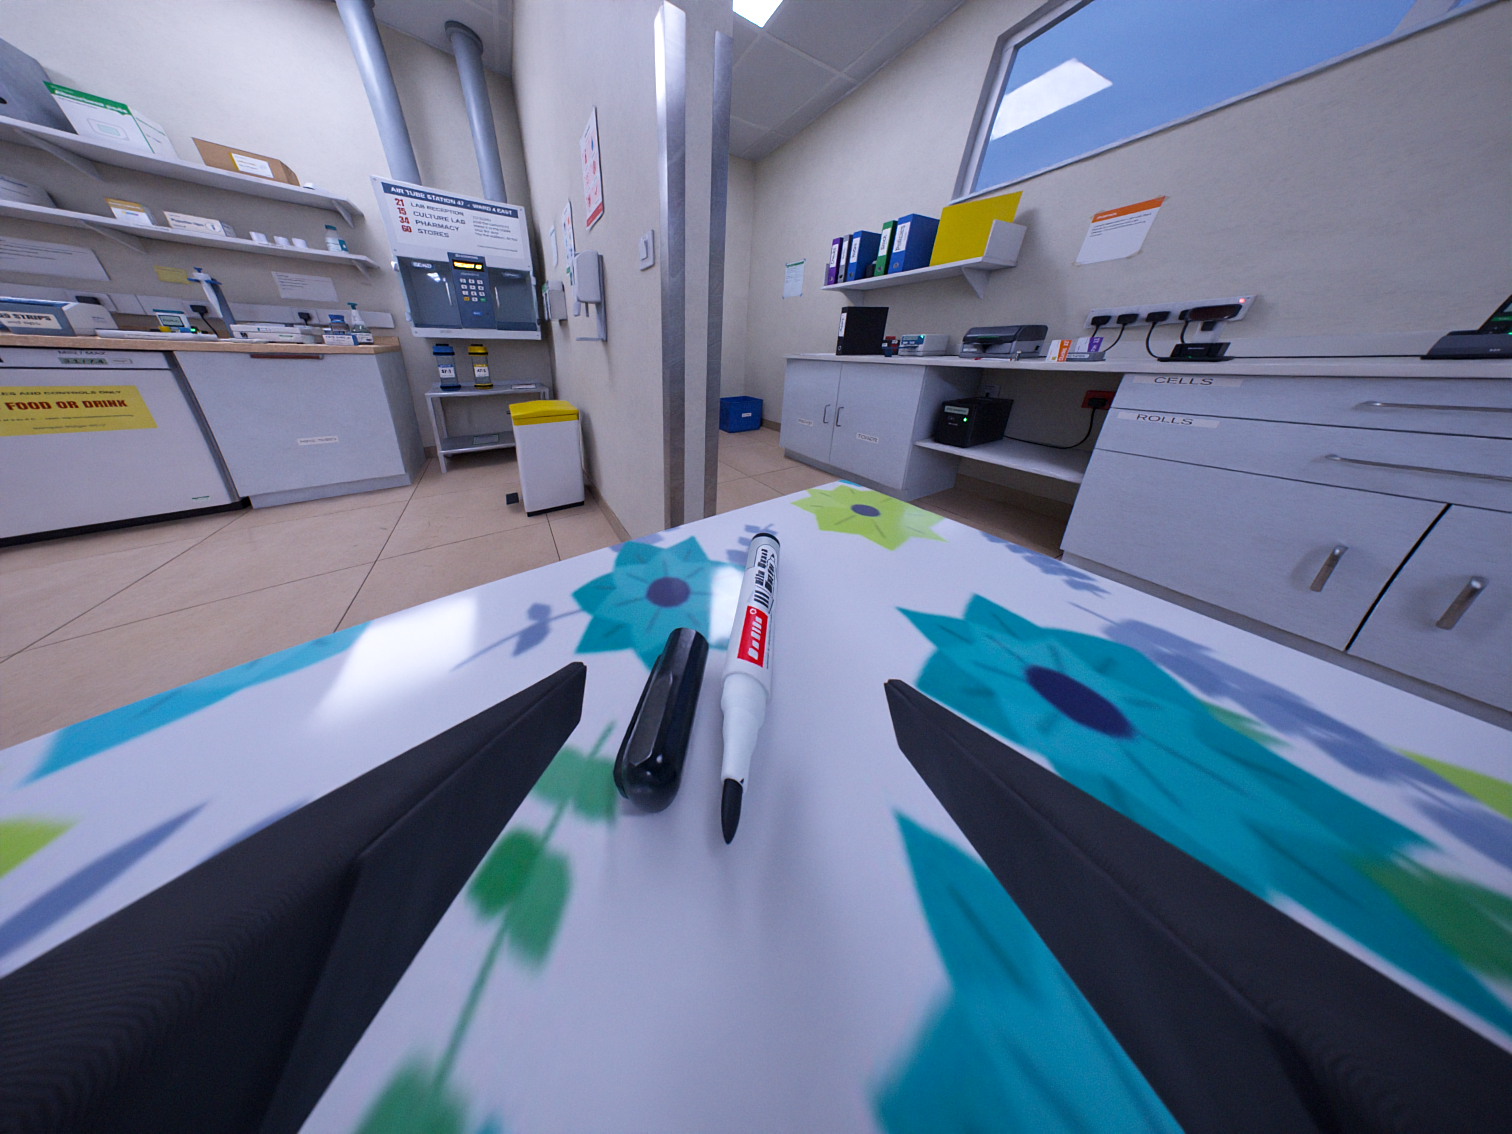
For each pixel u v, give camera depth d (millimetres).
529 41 1686
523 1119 69
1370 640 997
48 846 104
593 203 1212
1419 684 1009
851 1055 73
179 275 1920
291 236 2035
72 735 126
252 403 1701
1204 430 1089
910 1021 76
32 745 126
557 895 85
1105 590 181
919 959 80
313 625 1105
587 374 1674
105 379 1541
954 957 81
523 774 65
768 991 76
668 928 82
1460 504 915
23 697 989
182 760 116
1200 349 1157
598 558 196
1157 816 104
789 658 136
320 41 1964
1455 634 938
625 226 1000
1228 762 118
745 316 3530
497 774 59
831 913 84
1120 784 109
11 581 1409
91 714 927
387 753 111
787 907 84
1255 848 102
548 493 1713
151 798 109
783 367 3179
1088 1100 73
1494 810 119
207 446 1688
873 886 87
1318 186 1249
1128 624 162
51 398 1511
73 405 1531
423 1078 72
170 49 1811
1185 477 1123
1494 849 111
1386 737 132
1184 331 1390
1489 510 893
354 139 2061
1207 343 1148
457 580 1267
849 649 141
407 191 1939
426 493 1975
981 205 1730
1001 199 1694
